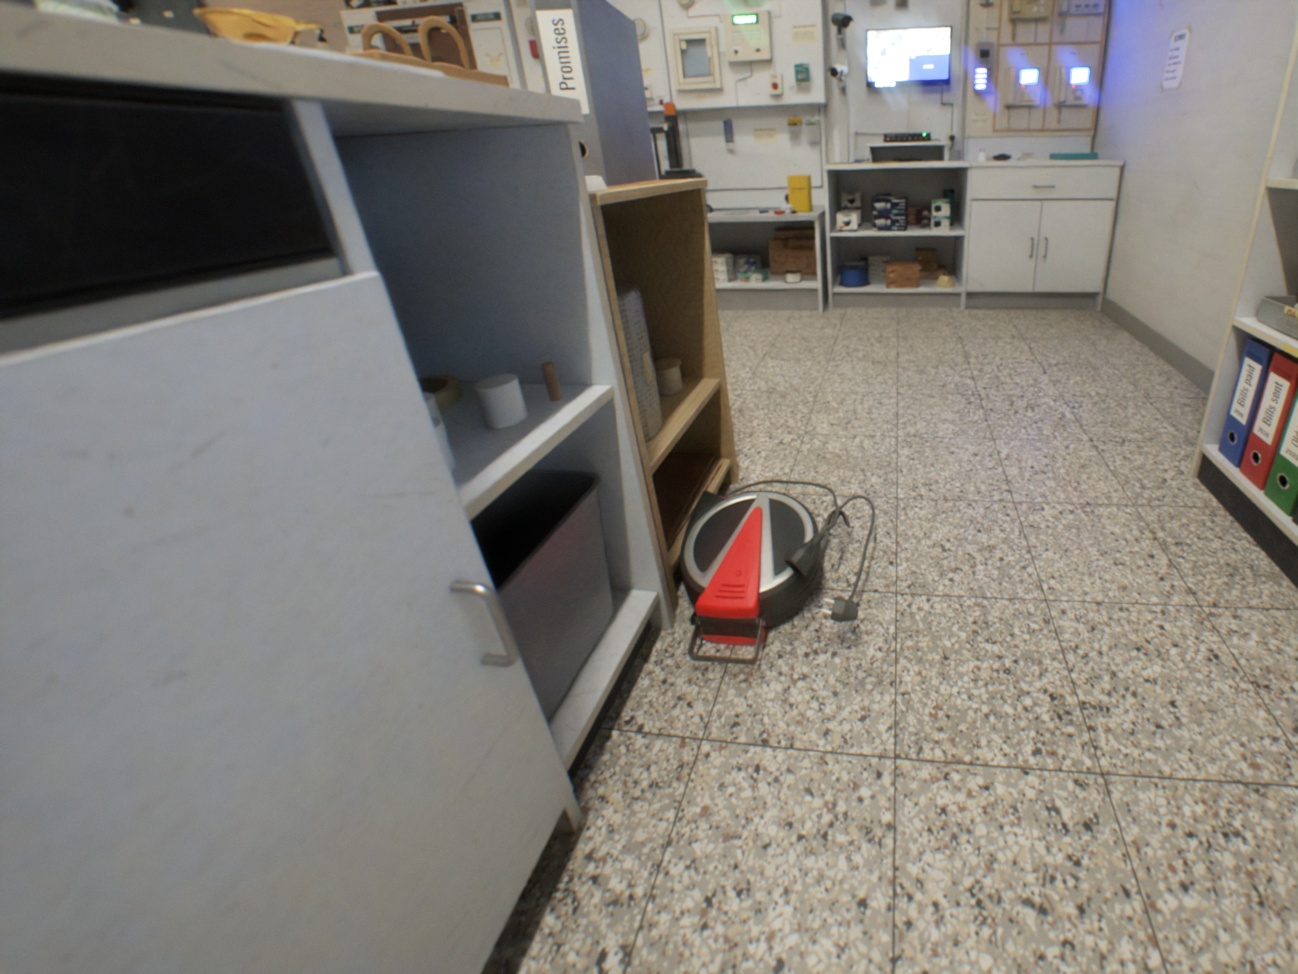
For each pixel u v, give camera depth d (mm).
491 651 477
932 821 635
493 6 2750
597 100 806
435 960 409
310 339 324
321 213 353
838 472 1379
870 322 2612
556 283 692
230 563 282
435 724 415
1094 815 634
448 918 422
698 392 1161
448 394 683
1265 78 1474
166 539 256
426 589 409
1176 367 1951
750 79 2785
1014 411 1677
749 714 770
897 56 2715
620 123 902
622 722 760
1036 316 2641
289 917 307
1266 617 901
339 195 356
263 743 296
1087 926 538
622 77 918
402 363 390
